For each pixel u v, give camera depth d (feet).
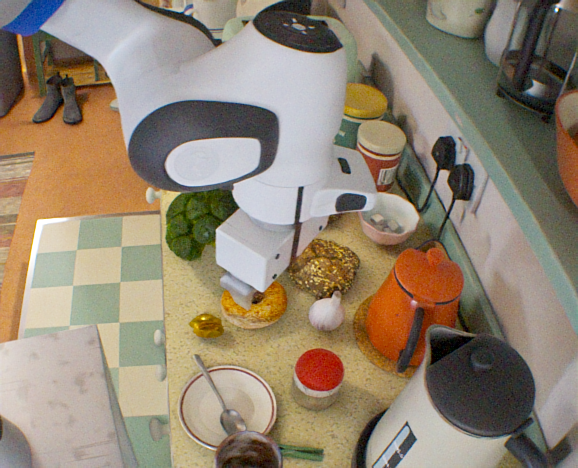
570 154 1.142
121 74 1.443
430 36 1.972
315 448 2.353
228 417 2.427
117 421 3.282
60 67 9.860
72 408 2.464
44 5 1.150
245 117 1.297
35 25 1.198
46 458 2.292
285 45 1.230
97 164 8.183
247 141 1.327
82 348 2.676
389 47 3.710
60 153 8.345
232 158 1.356
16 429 2.296
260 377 2.545
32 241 7.107
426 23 2.064
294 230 1.780
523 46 1.353
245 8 4.687
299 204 1.610
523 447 1.658
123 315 6.427
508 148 1.495
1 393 2.475
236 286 1.867
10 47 8.706
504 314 2.606
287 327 2.795
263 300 2.770
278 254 1.749
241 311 2.710
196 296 2.887
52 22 1.280
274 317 2.726
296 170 1.519
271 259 1.735
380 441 2.104
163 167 1.330
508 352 1.831
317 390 2.373
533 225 1.300
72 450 2.331
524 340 2.430
